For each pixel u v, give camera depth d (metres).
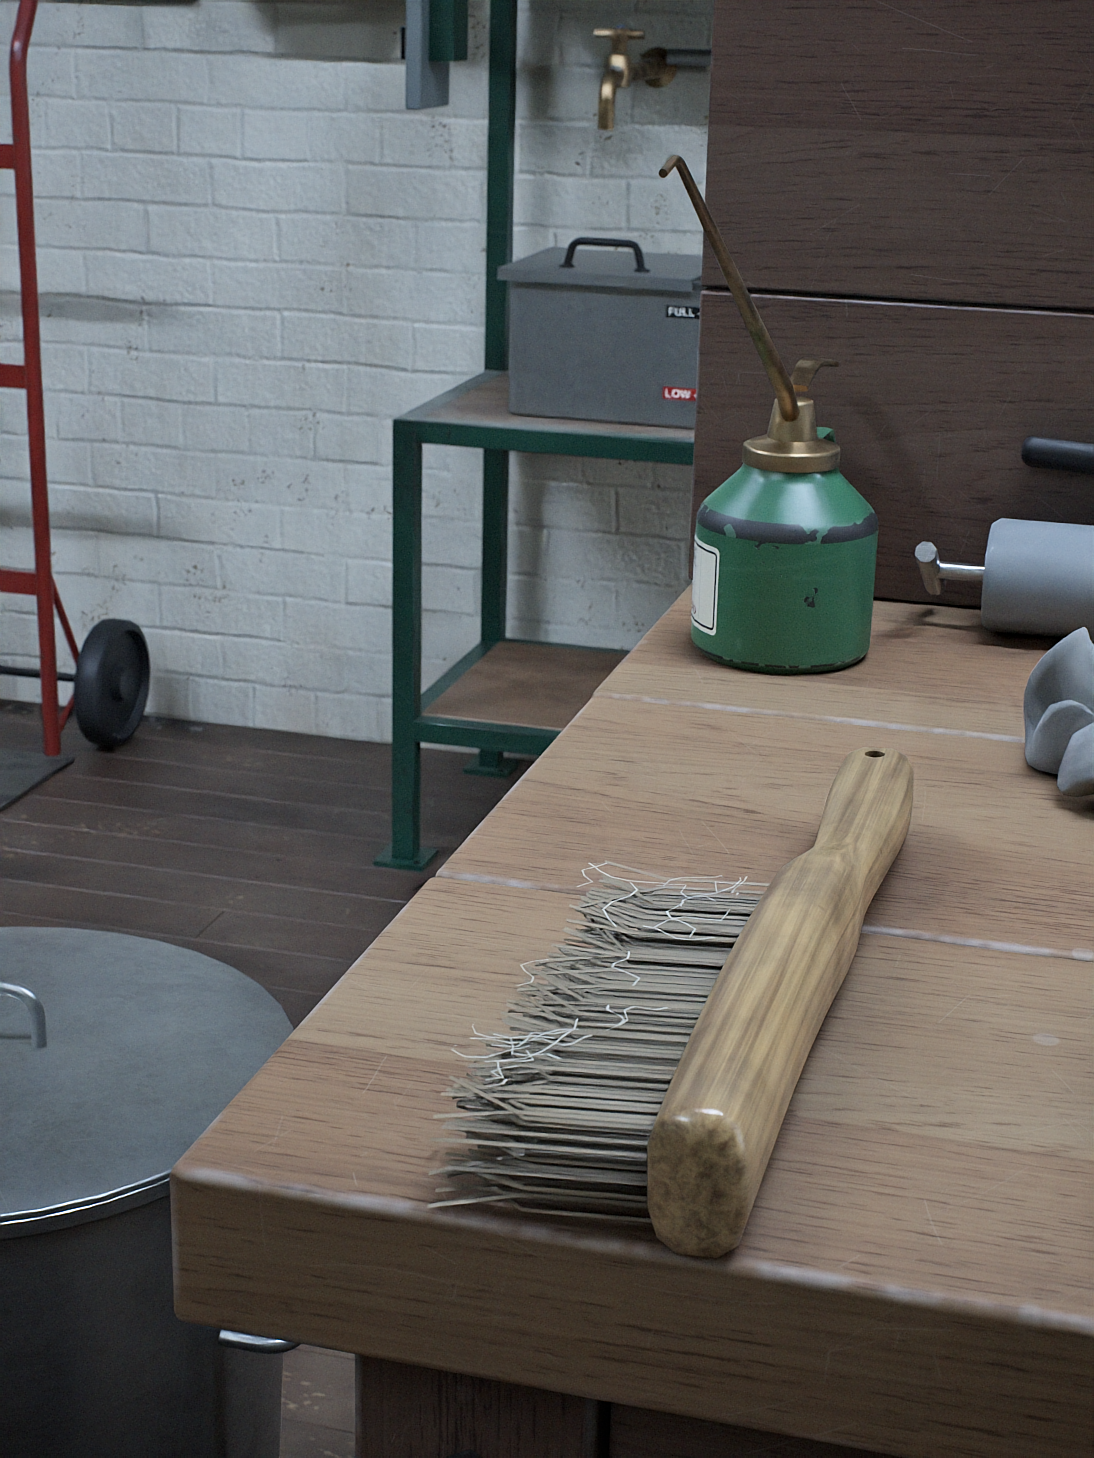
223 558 3.652
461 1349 0.620
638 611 3.489
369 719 3.668
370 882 3.123
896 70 1.121
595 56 3.255
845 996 0.743
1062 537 1.116
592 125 3.285
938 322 1.152
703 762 0.956
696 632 1.099
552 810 0.898
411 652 3.086
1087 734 0.915
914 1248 0.598
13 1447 1.240
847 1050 0.706
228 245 3.491
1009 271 1.136
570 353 2.980
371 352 3.480
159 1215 1.241
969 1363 0.580
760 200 1.158
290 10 3.355
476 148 3.341
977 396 1.158
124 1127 1.261
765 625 1.067
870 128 1.133
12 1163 1.223
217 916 3.001
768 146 1.149
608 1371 0.610
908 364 1.163
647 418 2.978
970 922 0.803
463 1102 0.610
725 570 1.070
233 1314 0.638
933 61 1.116
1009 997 0.745
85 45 3.457
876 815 0.804
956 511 1.179
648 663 1.088
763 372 1.184
